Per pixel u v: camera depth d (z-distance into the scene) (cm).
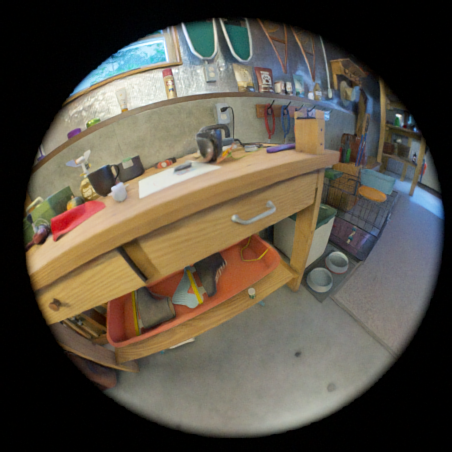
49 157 34.1
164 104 55.1
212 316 65.6
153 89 53.9
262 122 83.2
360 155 116.9
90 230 19.2
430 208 117.9
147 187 32.1
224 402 43.8
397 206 140.7
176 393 47.3
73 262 17.0
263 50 61.8
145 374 54.7
